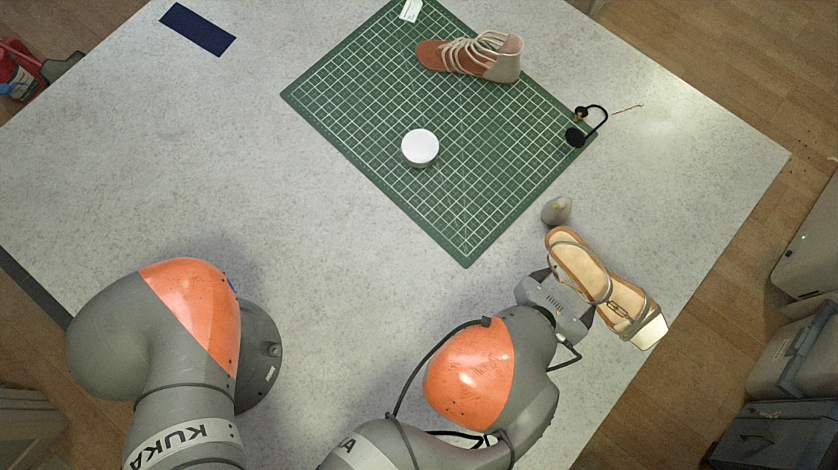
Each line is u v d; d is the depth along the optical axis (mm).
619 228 1286
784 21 2420
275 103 1369
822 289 1886
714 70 2347
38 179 1306
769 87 2326
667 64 2353
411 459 643
